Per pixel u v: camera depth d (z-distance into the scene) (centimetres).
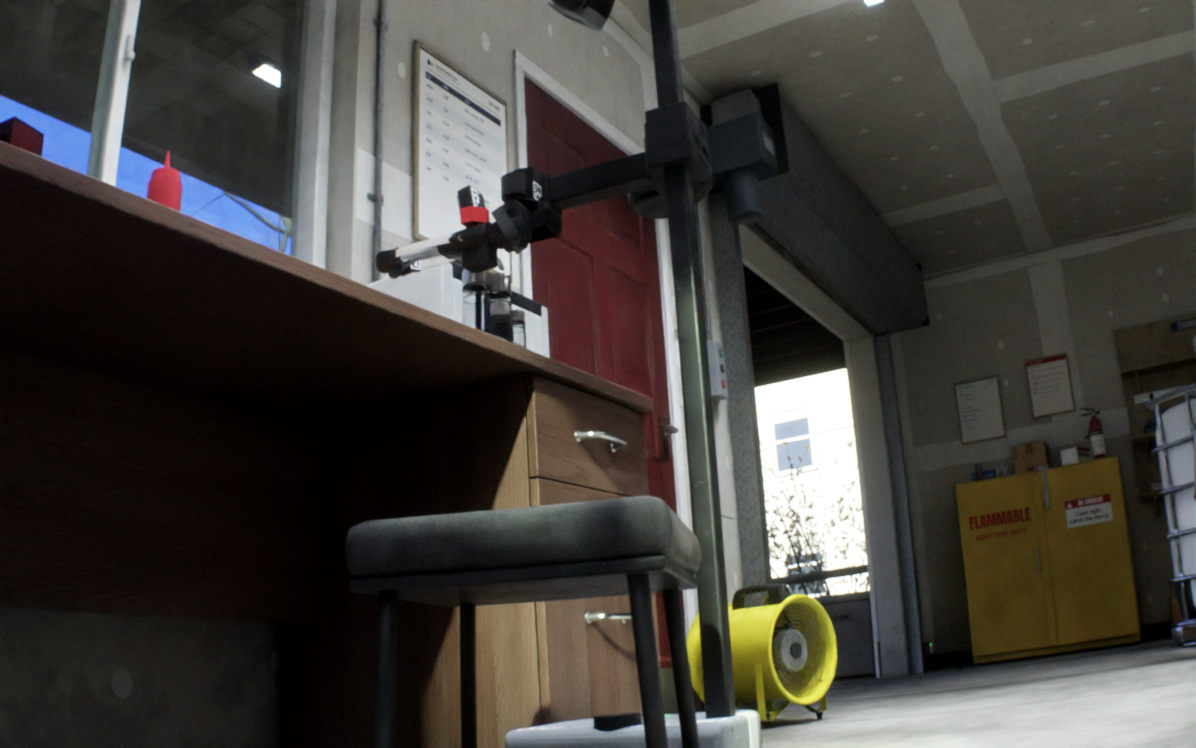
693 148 163.3
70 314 135.2
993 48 434.6
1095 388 647.1
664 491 372.9
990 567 621.9
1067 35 423.3
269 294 135.2
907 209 604.8
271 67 420.7
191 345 152.7
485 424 182.9
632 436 207.7
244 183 459.0
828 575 1002.0
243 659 195.7
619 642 189.1
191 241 116.5
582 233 352.4
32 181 97.5
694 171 165.9
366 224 253.4
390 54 273.0
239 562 180.5
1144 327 633.7
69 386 154.6
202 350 155.4
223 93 436.9
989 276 699.4
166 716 176.4
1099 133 514.7
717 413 427.6
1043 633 596.3
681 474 384.2
